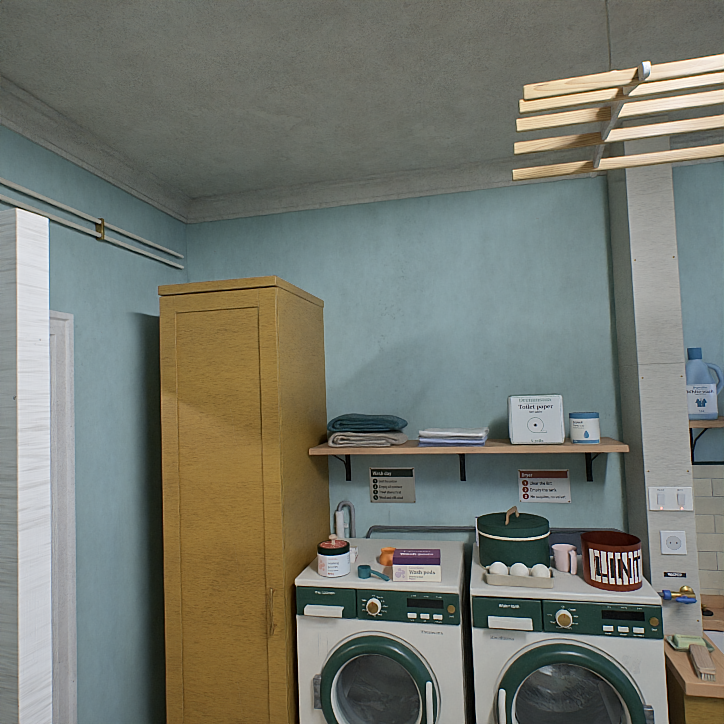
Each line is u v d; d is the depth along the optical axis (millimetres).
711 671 1666
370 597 1923
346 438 2312
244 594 2029
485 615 1831
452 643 1861
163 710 2452
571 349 2377
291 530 2085
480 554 2057
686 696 1690
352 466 2581
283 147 2210
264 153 2259
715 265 2260
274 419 2022
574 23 1510
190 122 1980
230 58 1611
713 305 2255
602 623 1746
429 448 2182
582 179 2395
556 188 2419
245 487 2046
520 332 2429
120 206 2324
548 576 1832
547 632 1793
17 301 578
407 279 2558
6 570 569
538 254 2425
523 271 2437
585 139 1244
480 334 2469
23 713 560
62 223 1994
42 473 596
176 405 2118
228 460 2066
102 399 2158
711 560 2211
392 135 2140
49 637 593
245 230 2761
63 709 1862
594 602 1757
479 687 1835
